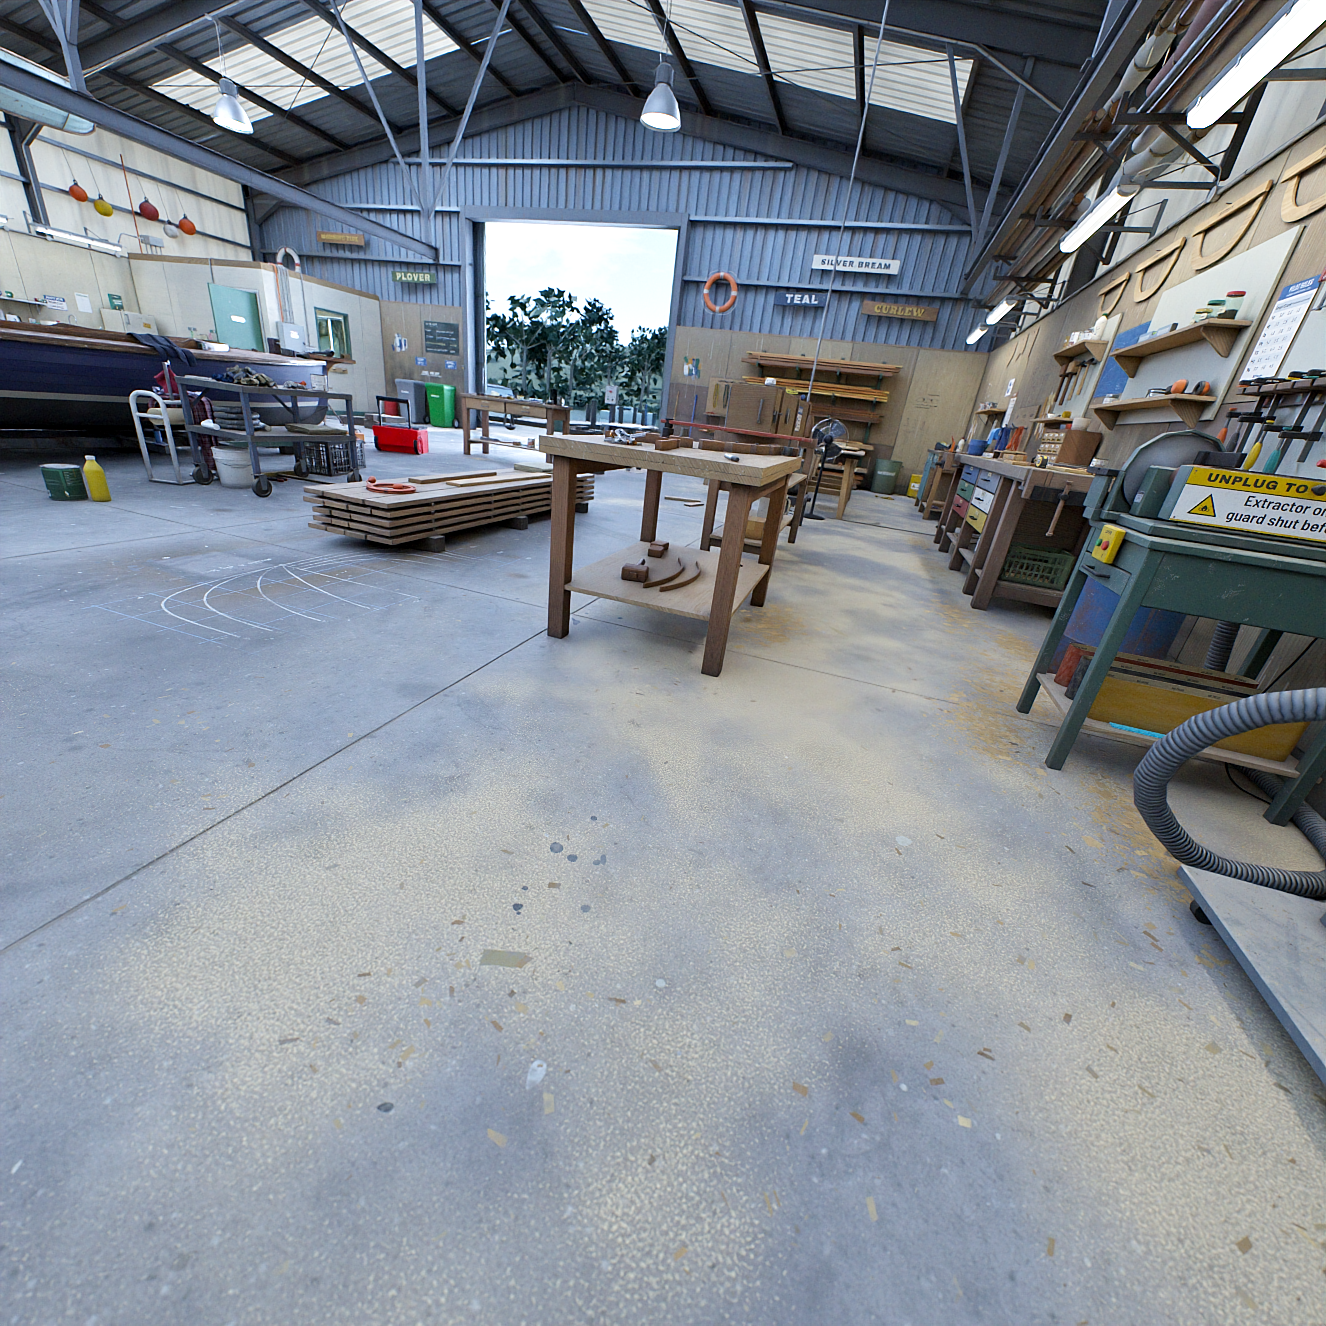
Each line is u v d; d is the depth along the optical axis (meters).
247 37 8.688
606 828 1.383
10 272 9.716
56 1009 0.870
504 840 1.306
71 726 1.503
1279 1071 1.010
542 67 9.977
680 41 8.089
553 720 1.814
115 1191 0.692
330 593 2.606
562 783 1.524
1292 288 2.438
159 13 8.034
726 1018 0.981
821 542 5.233
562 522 2.231
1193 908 1.324
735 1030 0.963
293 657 1.998
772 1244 0.718
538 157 10.914
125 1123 0.753
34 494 3.577
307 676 1.888
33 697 1.601
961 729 2.088
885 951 1.145
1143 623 2.380
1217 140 3.954
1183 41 2.986
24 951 0.946
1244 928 1.183
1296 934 1.185
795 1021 0.990
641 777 1.590
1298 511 1.554
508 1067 0.870
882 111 8.088
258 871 1.148
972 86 6.882
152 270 11.046
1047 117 7.025
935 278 9.651
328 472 5.385
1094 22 5.417
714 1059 0.916
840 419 10.643
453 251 12.052
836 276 10.071
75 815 1.226
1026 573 3.775
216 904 1.068
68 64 4.370
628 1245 0.701
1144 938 1.260
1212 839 1.637
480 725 1.738
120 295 11.146
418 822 1.327
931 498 7.587
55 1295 0.612
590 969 1.035
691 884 1.250
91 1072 0.801
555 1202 0.730
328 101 10.462
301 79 9.880
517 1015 0.944
